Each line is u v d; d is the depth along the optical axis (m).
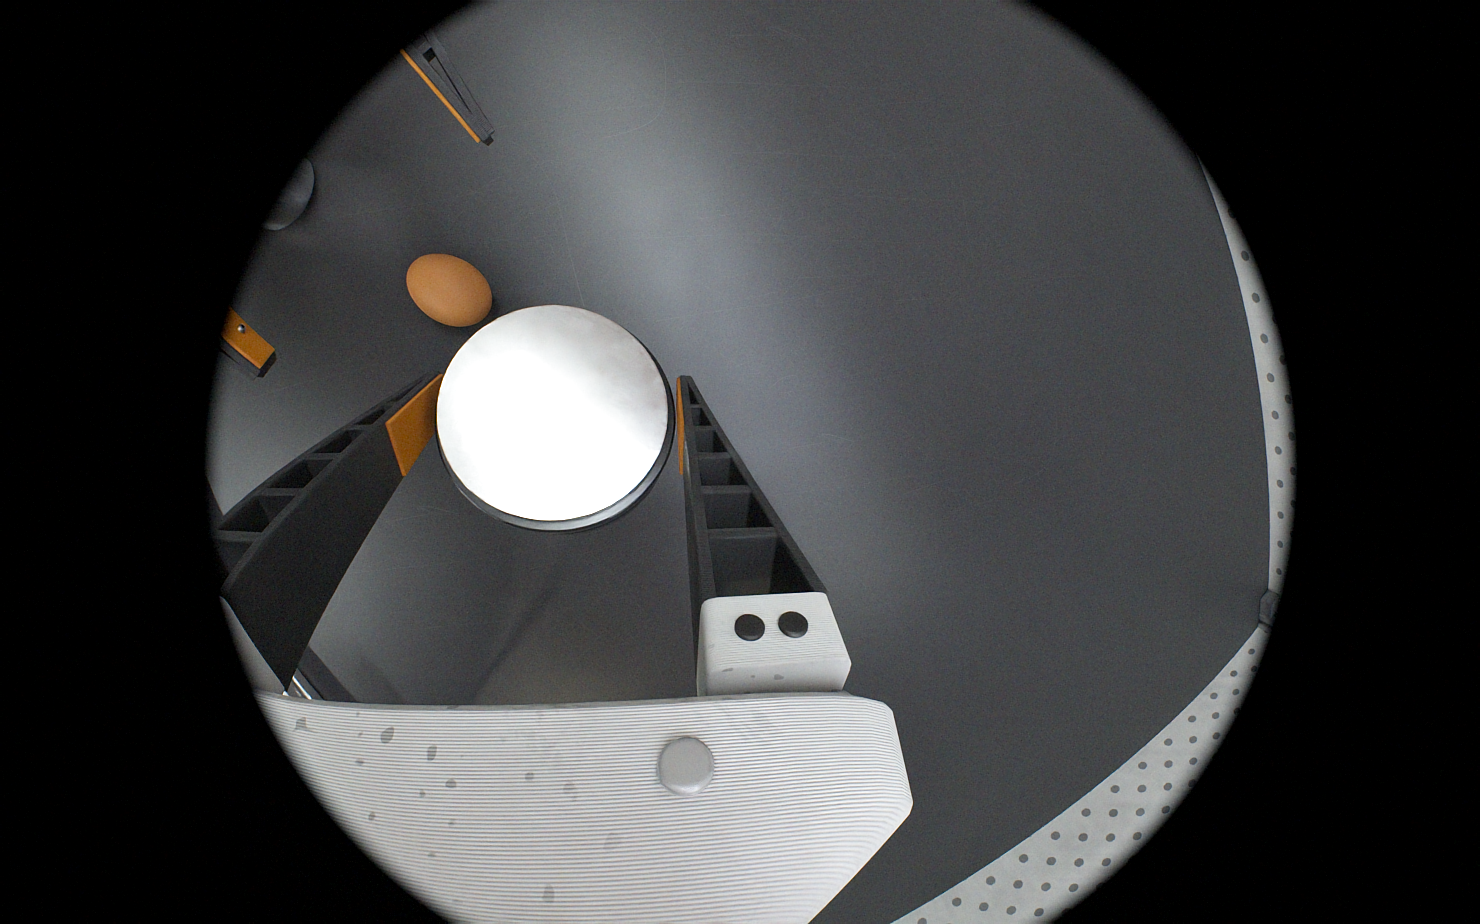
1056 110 0.358
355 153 0.269
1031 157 0.362
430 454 0.320
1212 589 0.517
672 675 0.390
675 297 0.332
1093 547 0.454
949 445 0.398
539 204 0.303
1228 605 0.534
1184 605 0.508
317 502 0.085
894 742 0.054
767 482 0.373
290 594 0.075
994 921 0.462
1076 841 0.498
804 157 0.330
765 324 0.348
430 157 0.282
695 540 0.083
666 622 0.379
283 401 0.291
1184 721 0.544
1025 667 0.467
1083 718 0.507
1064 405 0.414
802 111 0.323
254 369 0.100
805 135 0.327
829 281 0.351
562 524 0.140
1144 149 0.382
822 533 0.391
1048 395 0.408
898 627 0.424
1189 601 0.509
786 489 0.377
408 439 0.121
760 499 0.095
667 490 0.358
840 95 0.325
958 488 0.408
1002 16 0.332
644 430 0.144
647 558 0.366
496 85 0.280
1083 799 0.541
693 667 0.392
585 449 0.138
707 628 0.067
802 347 0.357
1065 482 0.431
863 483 0.389
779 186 0.331
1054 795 0.528
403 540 0.327
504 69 0.279
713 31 0.299
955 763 0.476
